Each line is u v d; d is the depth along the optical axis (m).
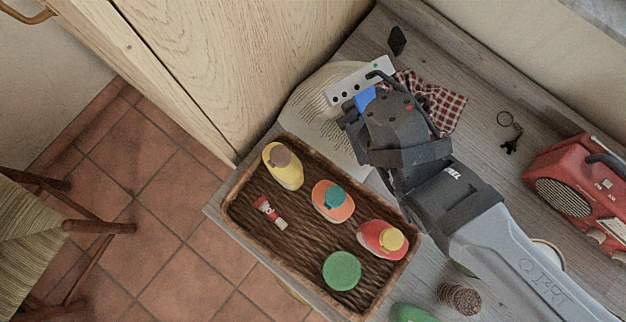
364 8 0.823
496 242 0.388
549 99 0.724
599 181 0.620
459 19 0.740
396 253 0.594
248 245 0.730
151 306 1.468
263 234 0.725
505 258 0.377
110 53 0.570
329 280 0.672
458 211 0.413
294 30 0.587
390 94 0.474
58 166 1.568
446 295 0.658
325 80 0.708
